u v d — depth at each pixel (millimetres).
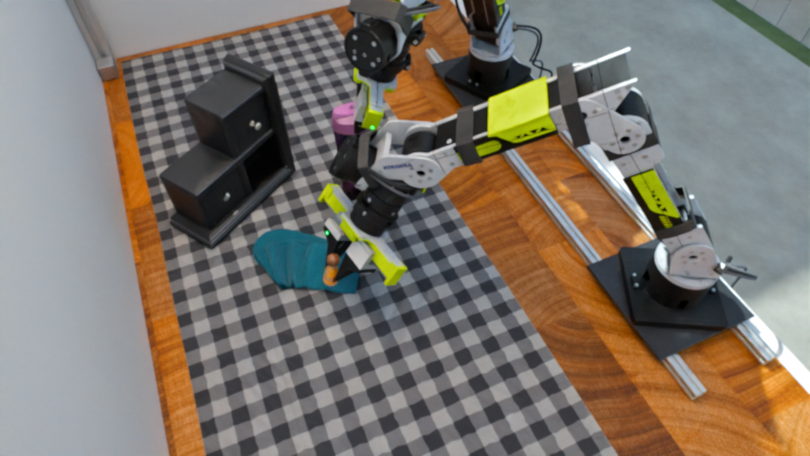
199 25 1390
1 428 392
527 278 978
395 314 934
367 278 977
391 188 753
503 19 1115
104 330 695
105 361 660
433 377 866
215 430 817
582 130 650
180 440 809
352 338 907
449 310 938
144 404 759
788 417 829
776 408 837
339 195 863
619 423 823
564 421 824
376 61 731
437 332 913
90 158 932
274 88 970
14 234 525
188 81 1310
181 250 1014
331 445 804
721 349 895
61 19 1084
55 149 750
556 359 885
